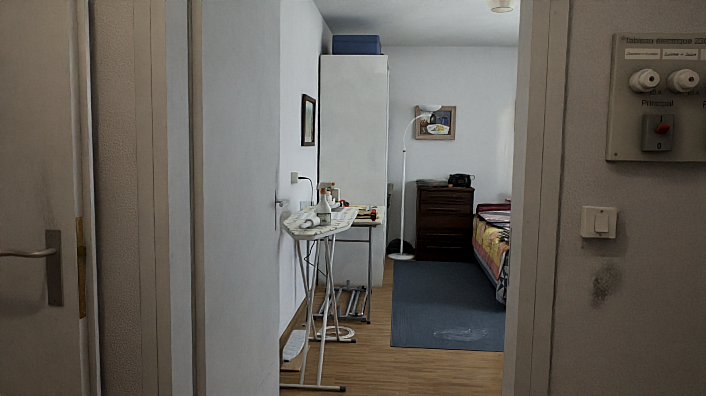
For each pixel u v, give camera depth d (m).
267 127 2.236
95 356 1.290
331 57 4.664
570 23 1.280
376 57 4.633
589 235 1.296
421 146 6.299
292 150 3.635
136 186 1.409
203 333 1.625
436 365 3.148
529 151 1.307
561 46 1.276
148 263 1.415
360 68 4.654
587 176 1.313
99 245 1.434
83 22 1.210
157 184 1.391
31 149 1.235
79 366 1.266
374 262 4.816
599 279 1.336
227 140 1.768
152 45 1.356
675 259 1.316
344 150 4.737
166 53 1.358
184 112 1.483
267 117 2.231
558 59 1.280
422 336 3.612
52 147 1.223
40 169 1.235
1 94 1.237
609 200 1.315
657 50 1.242
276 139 2.384
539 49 1.281
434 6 4.418
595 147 1.305
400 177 6.356
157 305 1.425
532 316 1.347
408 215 6.394
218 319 1.733
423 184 6.016
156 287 1.420
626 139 1.268
